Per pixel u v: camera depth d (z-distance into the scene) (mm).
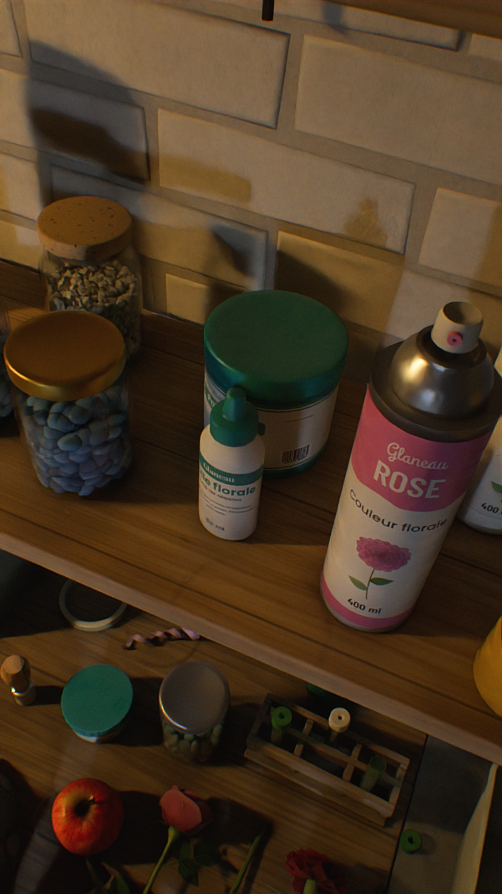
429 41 458
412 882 764
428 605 492
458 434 334
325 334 518
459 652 470
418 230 550
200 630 482
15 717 848
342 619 475
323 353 504
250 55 509
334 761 799
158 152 594
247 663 915
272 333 514
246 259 628
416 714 442
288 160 552
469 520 535
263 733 849
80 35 549
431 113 487
